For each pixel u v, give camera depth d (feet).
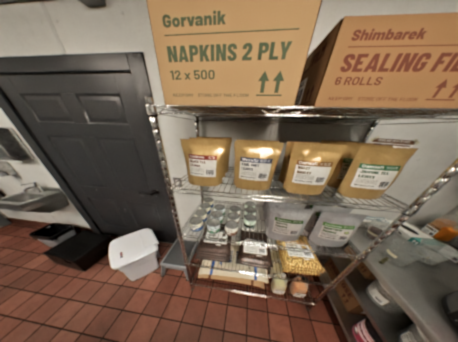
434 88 1.191
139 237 4.296
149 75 2.532
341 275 2.597
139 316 3.368
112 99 2.877
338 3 1.808
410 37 1.052
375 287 2.513
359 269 3.118
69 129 3.383
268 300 3.758
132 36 2.272
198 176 2.023
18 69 2.756
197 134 2.844
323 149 1.699
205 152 1.873
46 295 3.716
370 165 1.659
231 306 3.606
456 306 1.619
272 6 1.047
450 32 1.019
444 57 1.088
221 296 3.814
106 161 3.757
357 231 3.084
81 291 3.829
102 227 5.566
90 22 2.251
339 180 2.093
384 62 1.138
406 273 2.191
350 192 1.844
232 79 1.319
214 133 2.929
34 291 3.796
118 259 3.580
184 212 4.384
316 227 2.329
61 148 3.736
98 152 3.630
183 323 3.267
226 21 1.122
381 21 1.025
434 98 1.226
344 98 1.293
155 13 1.154
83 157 3.797
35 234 4.845
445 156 2.565
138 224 5.151
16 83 2.964
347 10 1.828
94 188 4.396
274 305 3.655
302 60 1.182
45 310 3.419
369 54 1.123
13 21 2.385
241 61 1.240
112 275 4.264
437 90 1.196
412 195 3.052
